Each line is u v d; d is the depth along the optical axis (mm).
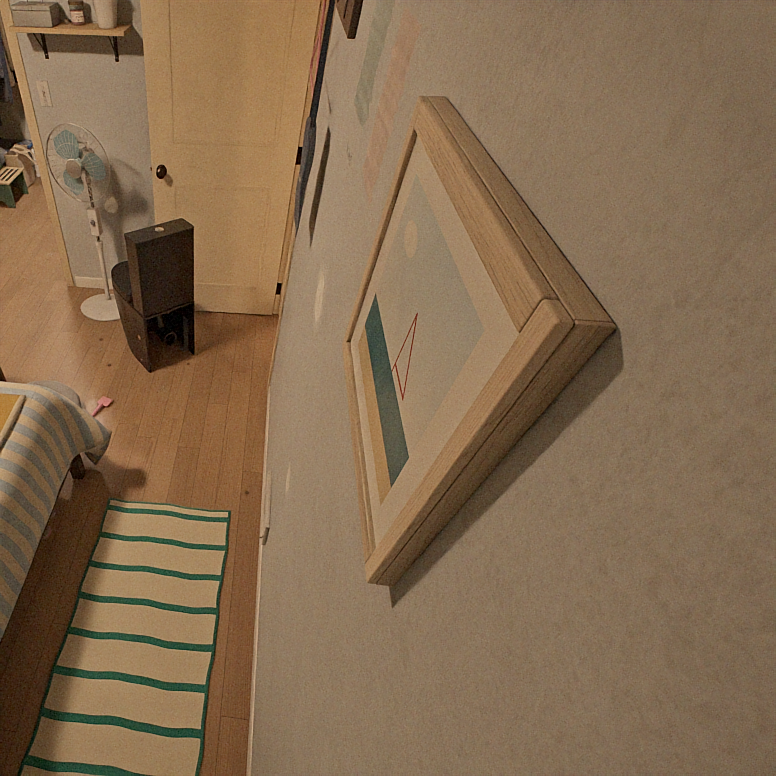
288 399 1621
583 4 259
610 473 206
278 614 1270
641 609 183
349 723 540
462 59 420
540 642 238
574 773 208
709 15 182
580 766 205
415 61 562
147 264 2386
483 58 377
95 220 2904
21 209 4429
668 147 194
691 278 178
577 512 223
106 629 1911
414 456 378
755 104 161
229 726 1696
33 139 2796
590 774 199
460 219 326
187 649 1863
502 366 252
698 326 173
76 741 1658
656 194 197
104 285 3286
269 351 3089
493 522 292
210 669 1813
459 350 318
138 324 2726
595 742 198
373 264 566
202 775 1601
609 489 205
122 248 3288
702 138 179
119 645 1871
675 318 182
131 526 2222
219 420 2681
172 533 2200
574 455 229
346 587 615
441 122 396
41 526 1832
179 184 2693
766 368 149
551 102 279
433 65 496
